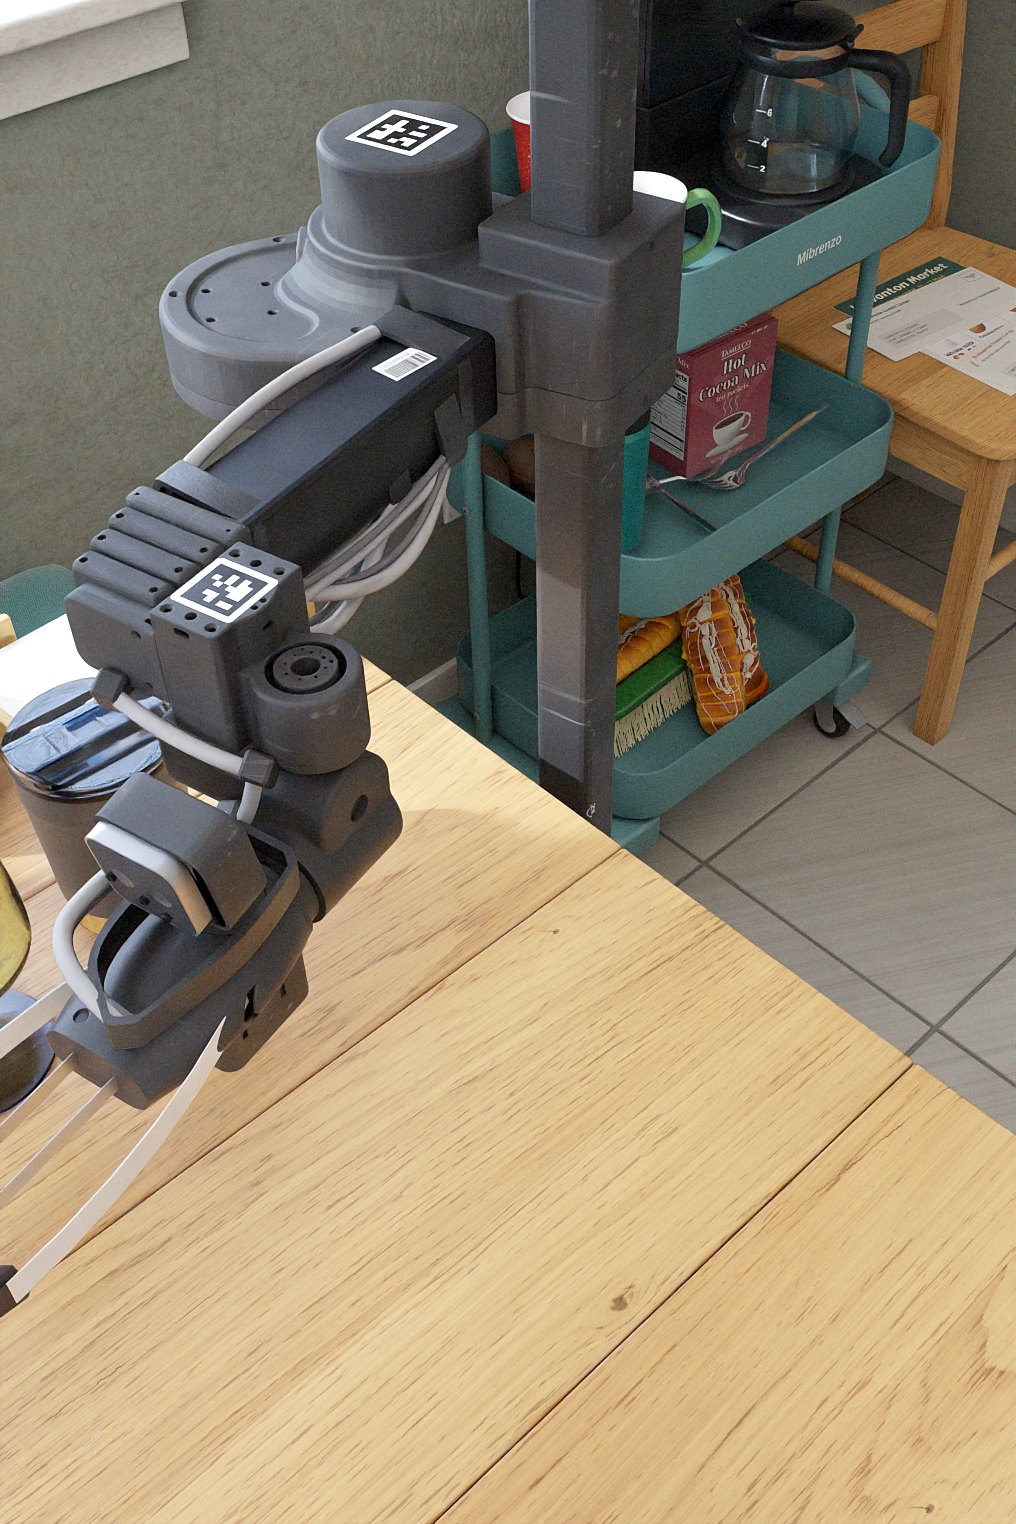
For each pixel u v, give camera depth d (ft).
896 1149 2.406
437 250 2.469
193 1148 2.431
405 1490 2.057
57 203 4.320
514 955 2.690
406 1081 2.511
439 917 2.754
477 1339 2.202
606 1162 2.399
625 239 2.364
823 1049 2.540
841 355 6.004
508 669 6.363
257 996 1.944
